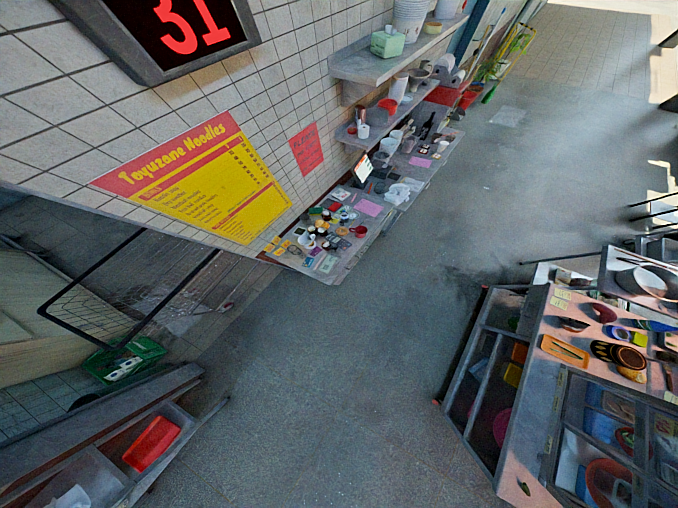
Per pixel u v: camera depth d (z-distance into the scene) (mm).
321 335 1639
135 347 1460
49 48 262
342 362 1547
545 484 784
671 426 667
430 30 813
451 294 1807
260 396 1443
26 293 1357
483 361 1394
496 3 1841
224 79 445
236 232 803
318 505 1192
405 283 1854
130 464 1043
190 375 1405
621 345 957
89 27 257
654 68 4051
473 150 2782
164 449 1088
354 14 623
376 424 1371
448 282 1861
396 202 1309
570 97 3486
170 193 498
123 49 288
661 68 4052
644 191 2424
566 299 1164
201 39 347
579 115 3215
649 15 5696
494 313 1577
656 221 2208
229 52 392
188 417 1161
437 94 1384
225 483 1234
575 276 1681
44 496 771
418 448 1314
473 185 2460
